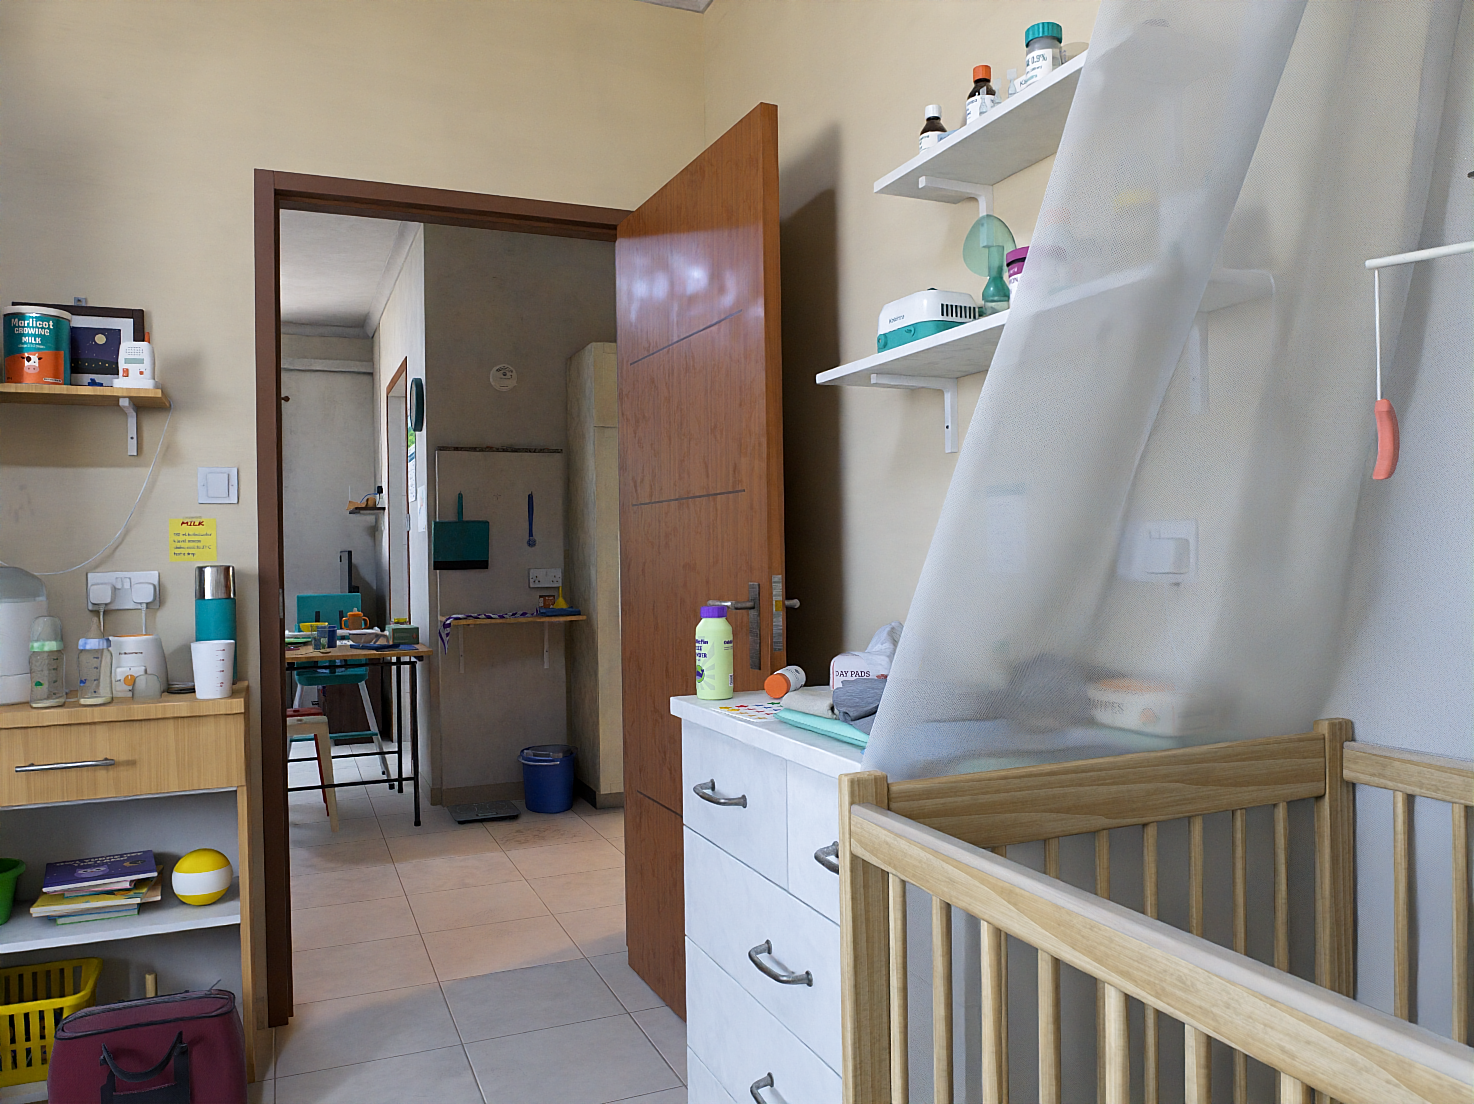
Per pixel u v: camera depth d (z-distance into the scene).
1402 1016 1.120
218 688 2.228
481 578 4.903
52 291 2.397
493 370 4.947
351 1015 2.636
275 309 2.623
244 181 2.558
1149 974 0.608
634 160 2.950
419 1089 2.263
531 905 3.459
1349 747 1.170
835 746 1.364
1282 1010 0.526
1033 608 0.933
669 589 2.603
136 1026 1.983
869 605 2.228
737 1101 1.660
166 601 2.488
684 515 2.510
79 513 2.418
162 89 2.487
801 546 2.513
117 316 2.428
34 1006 2.117
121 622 2.451
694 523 2.457
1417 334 1.144
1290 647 1.102
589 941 3.130
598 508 4.692
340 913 3.399
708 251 2.364
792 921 1.470
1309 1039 0.512
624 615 2.905
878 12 2.156
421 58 2.723
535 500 5.004
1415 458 1.077
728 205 2.266
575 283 5.142
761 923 1.566
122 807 2.428
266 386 2.573
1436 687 1.109
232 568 2.457
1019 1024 1.050
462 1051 2.438
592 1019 2.601
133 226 2.463
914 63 2.039
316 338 7.369
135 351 2.352
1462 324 1.099
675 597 2.569
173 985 2.467
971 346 1.625
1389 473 0.824
